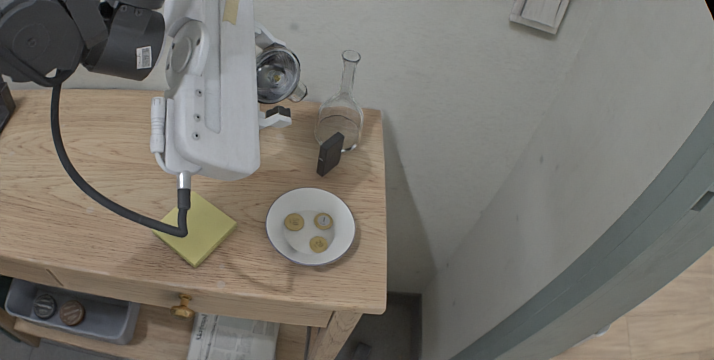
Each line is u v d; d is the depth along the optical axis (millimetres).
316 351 754
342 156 623
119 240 555
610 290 426
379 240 550
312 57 626
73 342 1097
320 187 595
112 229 564
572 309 484
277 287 520
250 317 633
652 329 1190
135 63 309
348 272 528
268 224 538
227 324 1109
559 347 628
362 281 521
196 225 554
